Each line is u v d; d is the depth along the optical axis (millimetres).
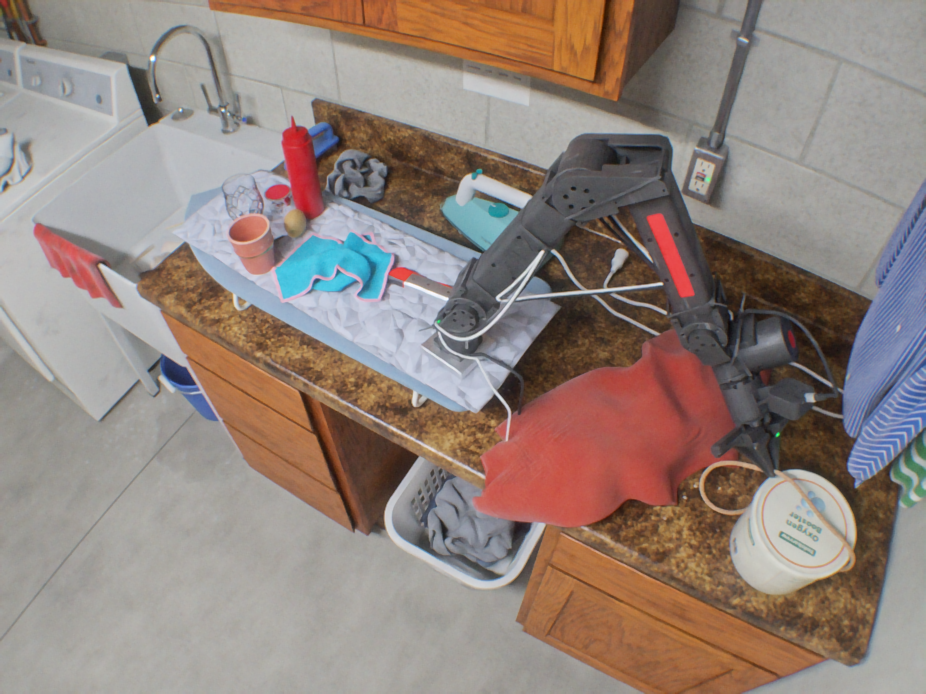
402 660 1587
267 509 1862
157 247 1787
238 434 1592
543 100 1133
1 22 1897
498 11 707
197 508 1858
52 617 1606
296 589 1708
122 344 1868
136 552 1758
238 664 1565
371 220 1129
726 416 948
